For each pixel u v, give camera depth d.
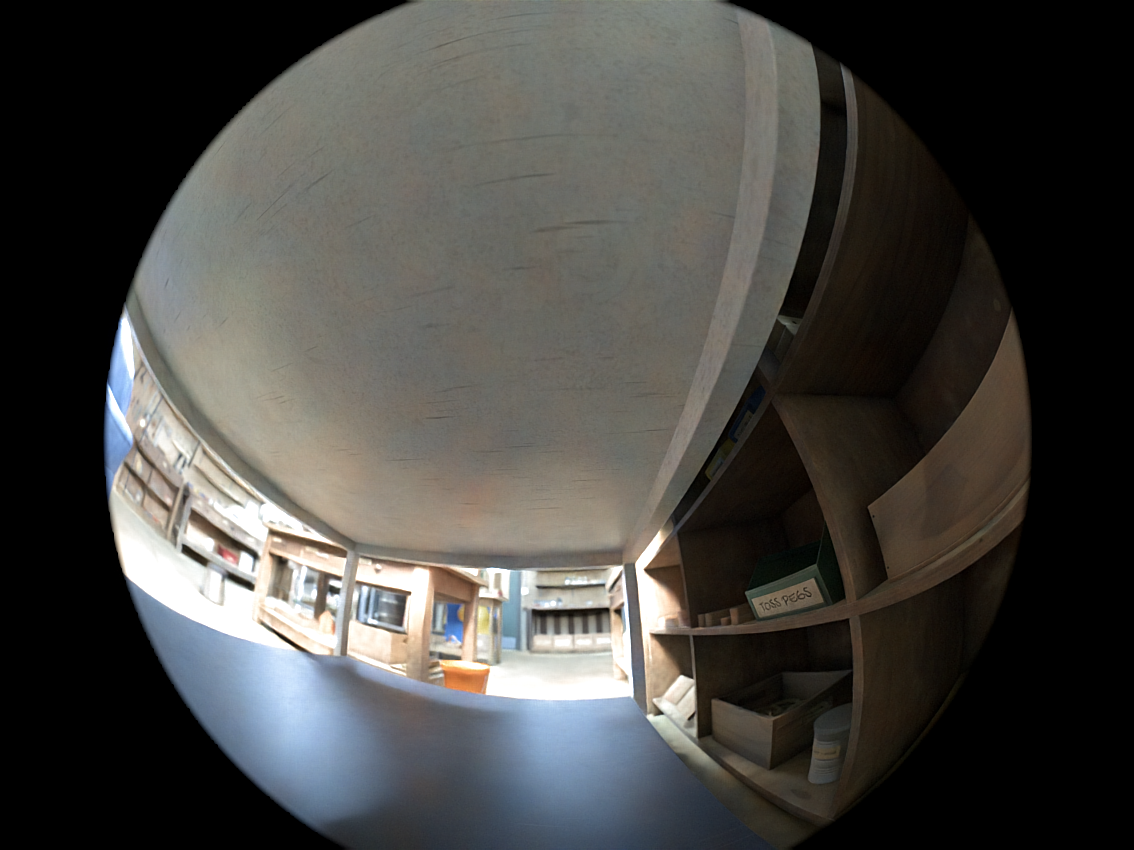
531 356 0.308
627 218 0.188
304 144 0.066
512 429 0.409
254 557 2.299
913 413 0.284
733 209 0.167
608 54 0.062
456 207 0.172
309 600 2.906
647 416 0.394
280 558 2.884
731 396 0.296
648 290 0.244
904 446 0.269
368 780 0.098
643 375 0.333
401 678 0.693
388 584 1.224
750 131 0.095
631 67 0.072
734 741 0.319
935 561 0.079
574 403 0.370
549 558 0.996
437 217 0.176
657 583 1.274
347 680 0.464
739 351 0.244
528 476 0.519
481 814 0.106
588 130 0.125
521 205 0.178
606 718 0.506
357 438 0.413
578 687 1.607
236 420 0.338
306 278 0.185
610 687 1.544
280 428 0.376
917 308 0.167
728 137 0.111
